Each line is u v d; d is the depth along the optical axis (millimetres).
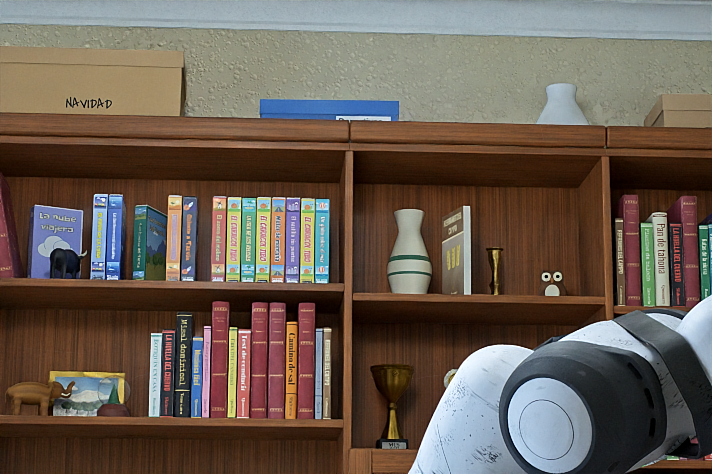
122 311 3887
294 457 3835
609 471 1140
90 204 3938
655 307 3666
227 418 3561
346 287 3633
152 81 3749
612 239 3758
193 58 4042
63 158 3779
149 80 3749
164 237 3876
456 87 4063
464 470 1254
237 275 3682
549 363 1143
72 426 3581
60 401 3694
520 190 4005
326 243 3706
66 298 3740
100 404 3703
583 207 3934
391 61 4068
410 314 3800
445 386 3778
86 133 3655
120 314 3885
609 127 3725
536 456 1148
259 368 3619
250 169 3863
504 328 3929
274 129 3680
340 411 3711
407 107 4045
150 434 3736
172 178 3949
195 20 4051
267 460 3830
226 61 4045
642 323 1186
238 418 3562
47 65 3739
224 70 4040
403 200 3983
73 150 3712
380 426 3862
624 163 3791
